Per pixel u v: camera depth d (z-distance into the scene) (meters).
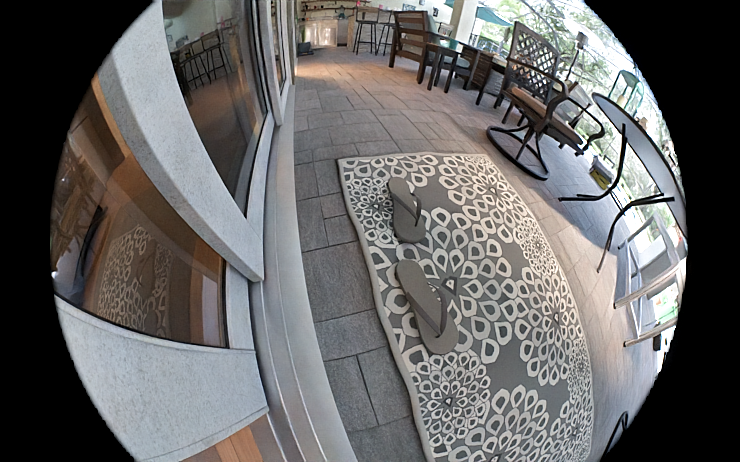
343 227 0.560
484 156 0.839
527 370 0.356
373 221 0.567
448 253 0.536
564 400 0.266
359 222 0.559
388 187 0.634
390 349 0.405
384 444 0.278
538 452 0.176
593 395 0.225
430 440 0.275
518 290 0.487
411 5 2.805
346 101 1.046
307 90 1.175
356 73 1.529
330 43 3.412
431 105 1.149
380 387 0.357
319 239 0.534
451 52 1.039
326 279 0.479
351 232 0.554
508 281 0.501
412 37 1.368
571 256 0.587
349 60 2.044
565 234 0.653
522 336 0.412
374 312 0.447
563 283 0.502
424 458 0.252
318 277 0.480
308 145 0.758
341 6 2.635
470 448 0.251
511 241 0.579
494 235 0.586
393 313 0.439
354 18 2.121
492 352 0.394
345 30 3.141
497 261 0.535
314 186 0.634
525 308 0.457
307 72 1.559
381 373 0.374
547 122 0.524
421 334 0.404
